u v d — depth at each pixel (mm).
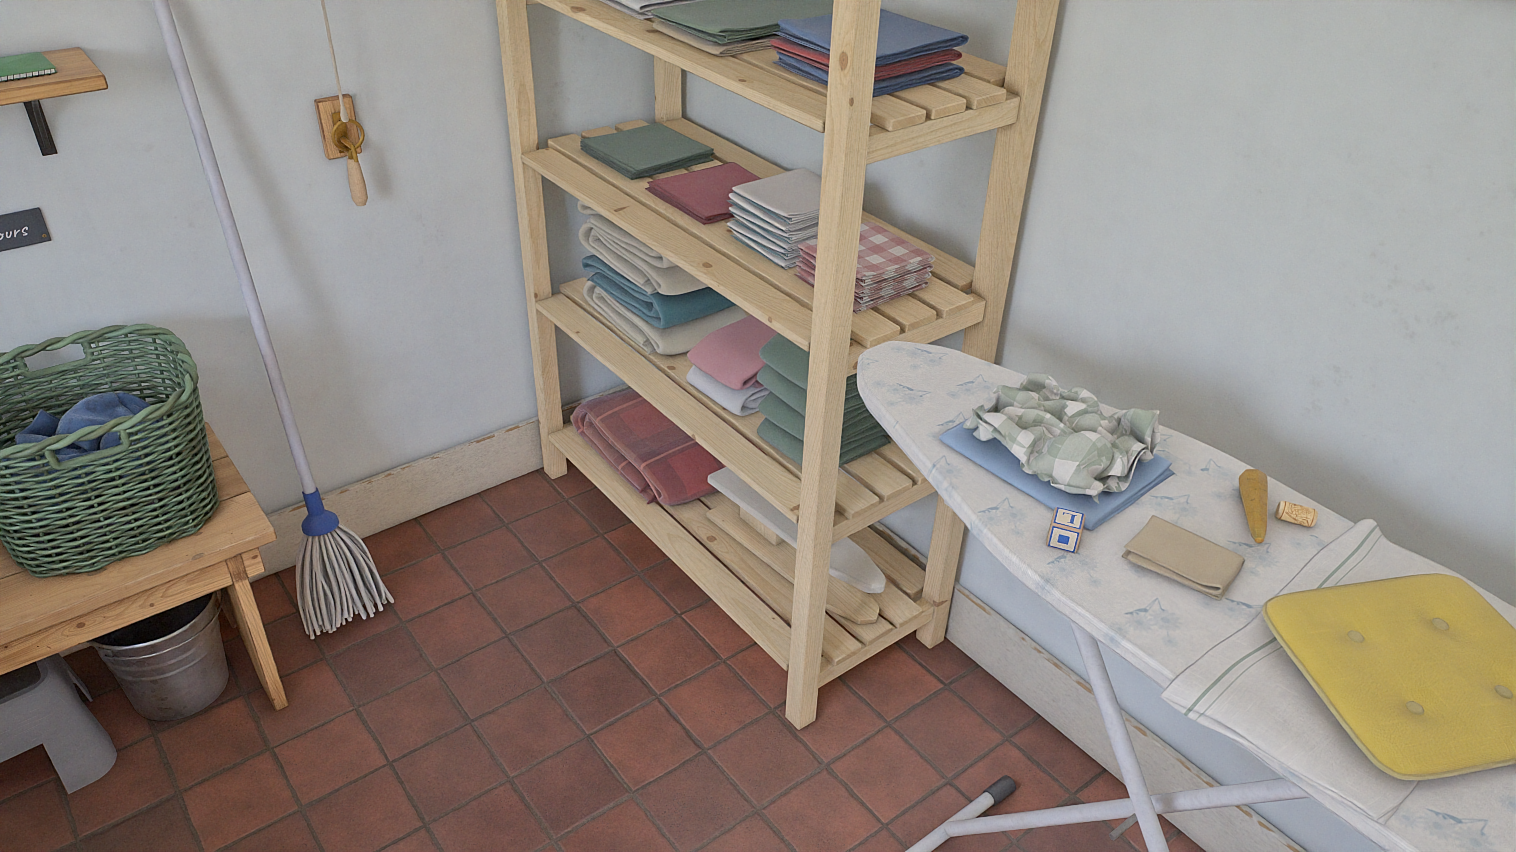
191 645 1983
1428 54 1227
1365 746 972
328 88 1989
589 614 2319
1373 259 1351
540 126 2294
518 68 2121
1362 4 1264
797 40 1576
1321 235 1392
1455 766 960
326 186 2071
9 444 1841
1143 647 1091
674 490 2367
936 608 2204
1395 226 1317
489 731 2059
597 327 2321
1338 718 997
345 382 2292
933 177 1902
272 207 2027
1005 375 1502
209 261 2002
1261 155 1420
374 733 2047
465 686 2147
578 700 2128
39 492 1645
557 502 2621
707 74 1610
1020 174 1688
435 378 2427
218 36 1837
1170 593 1156
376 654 2207
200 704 2067
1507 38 1162
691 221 1972
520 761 2006
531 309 2435
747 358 2041
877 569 2101
